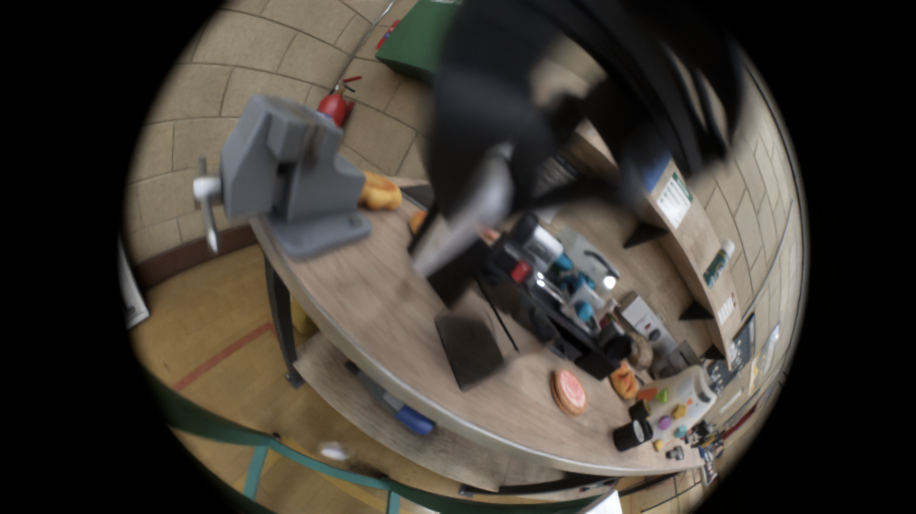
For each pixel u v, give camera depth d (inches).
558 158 3.01
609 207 2.01
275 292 10.38
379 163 29.83
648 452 5.35
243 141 2.84
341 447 16.98
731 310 14.56
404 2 17.76
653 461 4.50
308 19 10.41
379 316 6.50
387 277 8.30
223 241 22.11
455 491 18.06
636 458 4.86
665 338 20.53
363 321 5.93
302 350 19.36
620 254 22.21
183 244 11.69
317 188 6.45
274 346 22.16
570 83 17.62
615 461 4.66
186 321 9.42
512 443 4.83
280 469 7.73
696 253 17.28
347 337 5.22
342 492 10.50
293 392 19.09
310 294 5.43
